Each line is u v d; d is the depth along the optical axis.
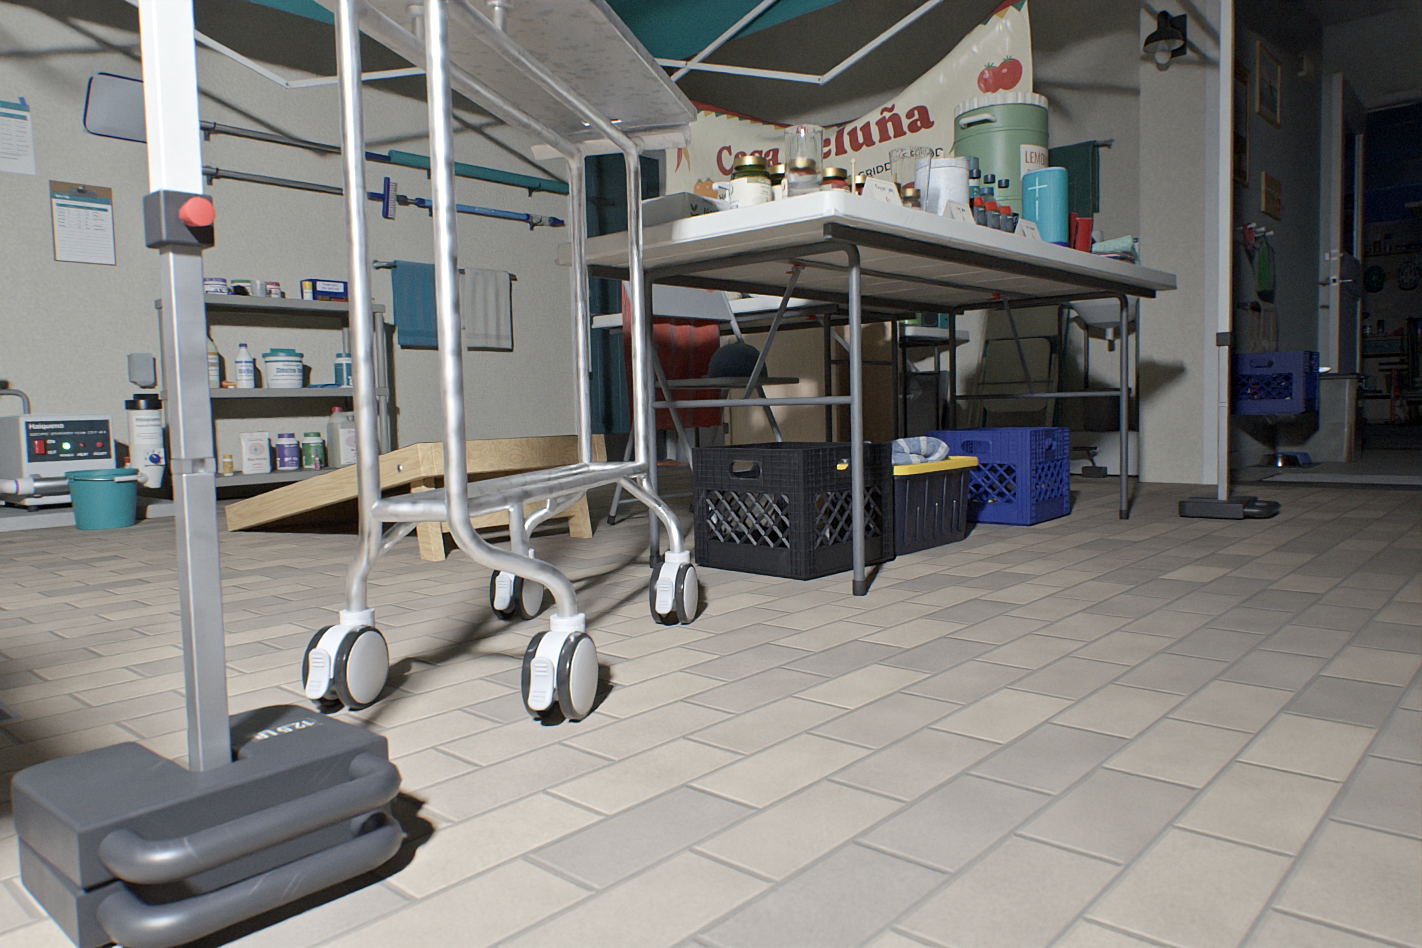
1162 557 2.266
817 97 5.934
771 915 0.727
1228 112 2.911
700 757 1.056
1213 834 0.842
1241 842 0.826
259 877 0.720
